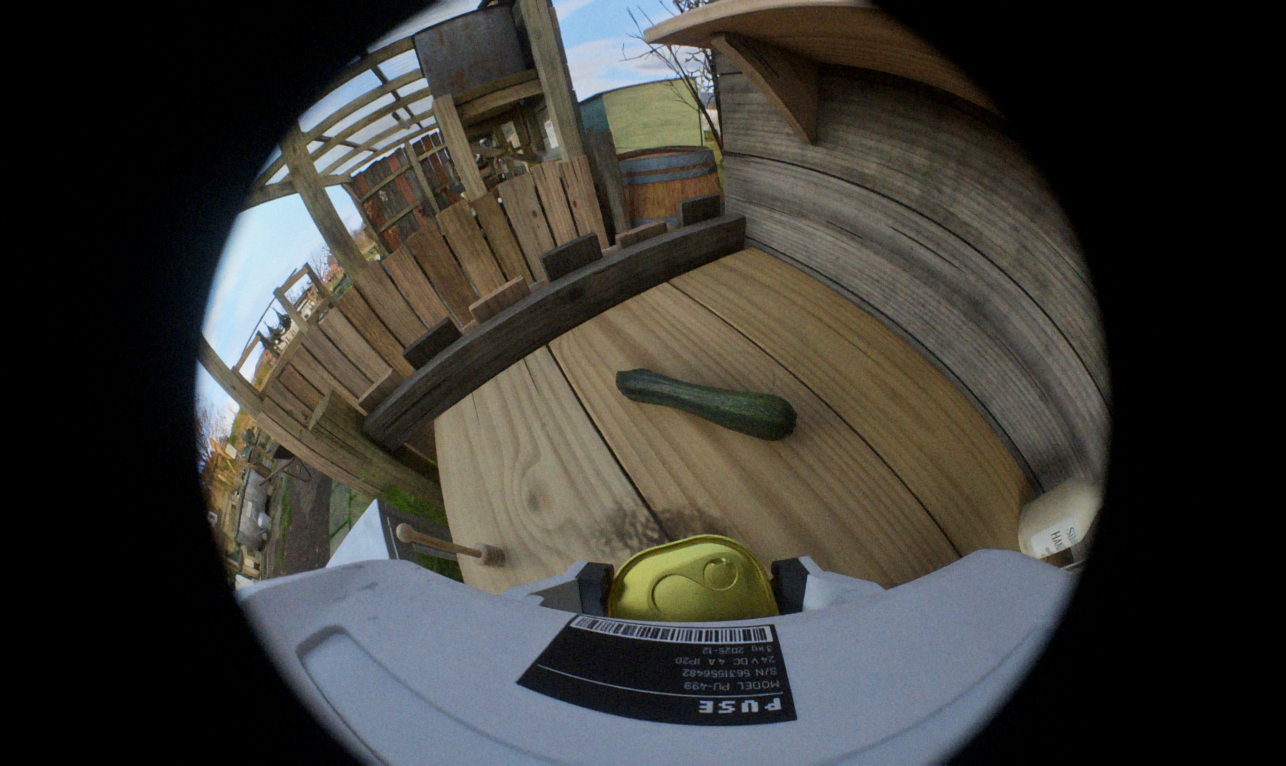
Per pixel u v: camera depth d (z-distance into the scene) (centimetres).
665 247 37.4
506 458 26.1
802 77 13.1
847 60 7.9
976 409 20.4
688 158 84.4
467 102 43.1
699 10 5.9
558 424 27.5
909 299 24.4
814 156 23.0
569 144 72.1
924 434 20.6
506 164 163.1
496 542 21.4
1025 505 11.3
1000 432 17.3
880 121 12.6
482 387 32.4
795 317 31.5
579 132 70.1
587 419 27.4
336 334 59.6
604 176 82.7
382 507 24.5
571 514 22.3
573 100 58.2
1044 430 10.3
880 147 15.1
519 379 32.0
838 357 27.3
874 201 20.8
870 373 25.6
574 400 28.9
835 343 28.5
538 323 34.9
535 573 19.7
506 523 22.3
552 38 33.1
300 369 51.7
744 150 30.5
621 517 21.7
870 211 22.2
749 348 29.6
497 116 81.6
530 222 86.5
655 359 30.4
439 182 225.6
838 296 33.2
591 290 36.1
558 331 37.6
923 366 24.9
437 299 83.6
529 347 36.5
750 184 34.7
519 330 33.8
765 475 21.9
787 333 30.2
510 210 78.6
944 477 17.7
